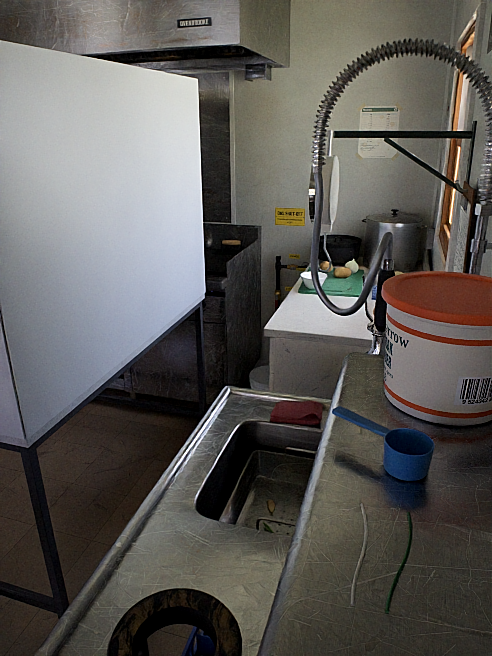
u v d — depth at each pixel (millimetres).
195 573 937
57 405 1453
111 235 1638
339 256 2836
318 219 980
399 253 2711
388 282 565
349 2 2646
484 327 471
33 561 2057
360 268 2845
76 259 1471
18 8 2221
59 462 2683
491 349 485
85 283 1527
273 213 3184
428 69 2651
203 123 3108
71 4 2146
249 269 3050
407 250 2713
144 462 2681
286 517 1276
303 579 350
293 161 3034
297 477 1392
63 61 1316
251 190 3173
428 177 2844
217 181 3215
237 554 979
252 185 3159
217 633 808
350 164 2944
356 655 296
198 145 2239
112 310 1692
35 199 1276
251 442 1454
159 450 2780
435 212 2808
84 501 2399
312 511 414
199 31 2036
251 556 974
